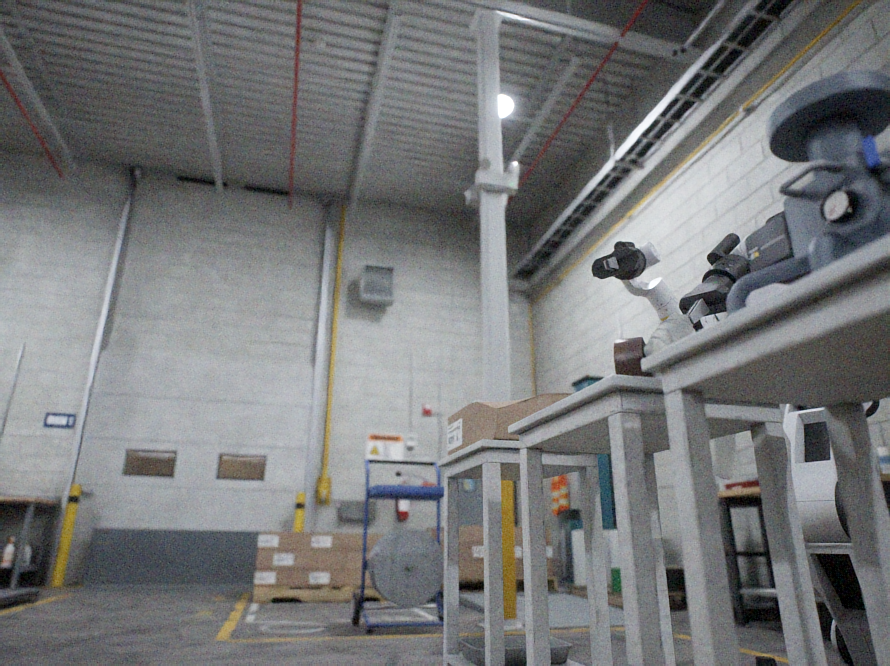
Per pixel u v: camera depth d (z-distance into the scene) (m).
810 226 0.770
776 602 4.011
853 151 0.757
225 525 6.953
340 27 5.915
